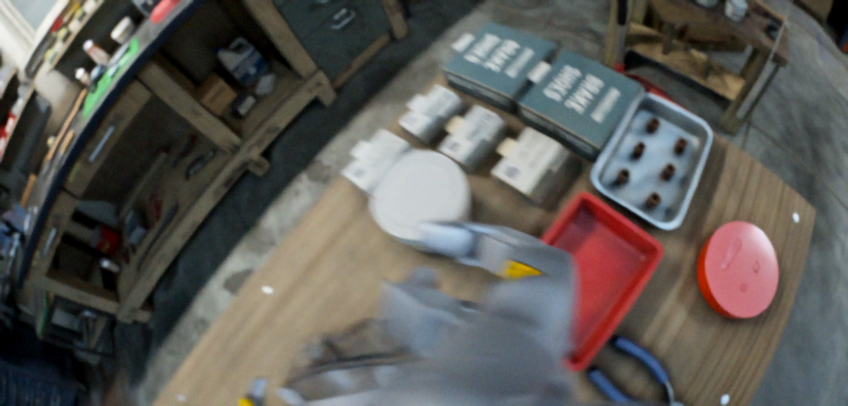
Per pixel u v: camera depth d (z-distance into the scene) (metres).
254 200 1.583
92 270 1.486
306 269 0.418
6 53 0.555
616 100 0.366
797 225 0.263
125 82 0.861
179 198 1.408
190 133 1.630
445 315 0.142
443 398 0.065
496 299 0.126
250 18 1.615
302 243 0.437
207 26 1.524
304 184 1.536
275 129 1.518
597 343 0.272
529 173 0.377
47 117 0.969
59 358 1.210
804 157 0.920
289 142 1.696
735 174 0.321
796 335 0.675
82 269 1.469
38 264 0.762
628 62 1.381
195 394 0.372
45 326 0.898
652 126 0.360
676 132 0.366
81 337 1.387
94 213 1.446
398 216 0.332
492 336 0.093
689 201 0.328
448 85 0.491
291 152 1.658
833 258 0.700
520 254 0.154
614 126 0.352
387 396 0.073
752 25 0.734
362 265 0.401
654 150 0.365
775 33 0.675
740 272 0.255
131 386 1.277
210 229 1.588
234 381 0.369
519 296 0.124
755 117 1.081
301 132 1.704
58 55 0.824
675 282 0.297
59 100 1.002
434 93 0.465
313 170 1.559
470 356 0.081
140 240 1.364
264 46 1.784
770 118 1.052
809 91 1.013
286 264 0.429
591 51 1.462
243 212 1.570
